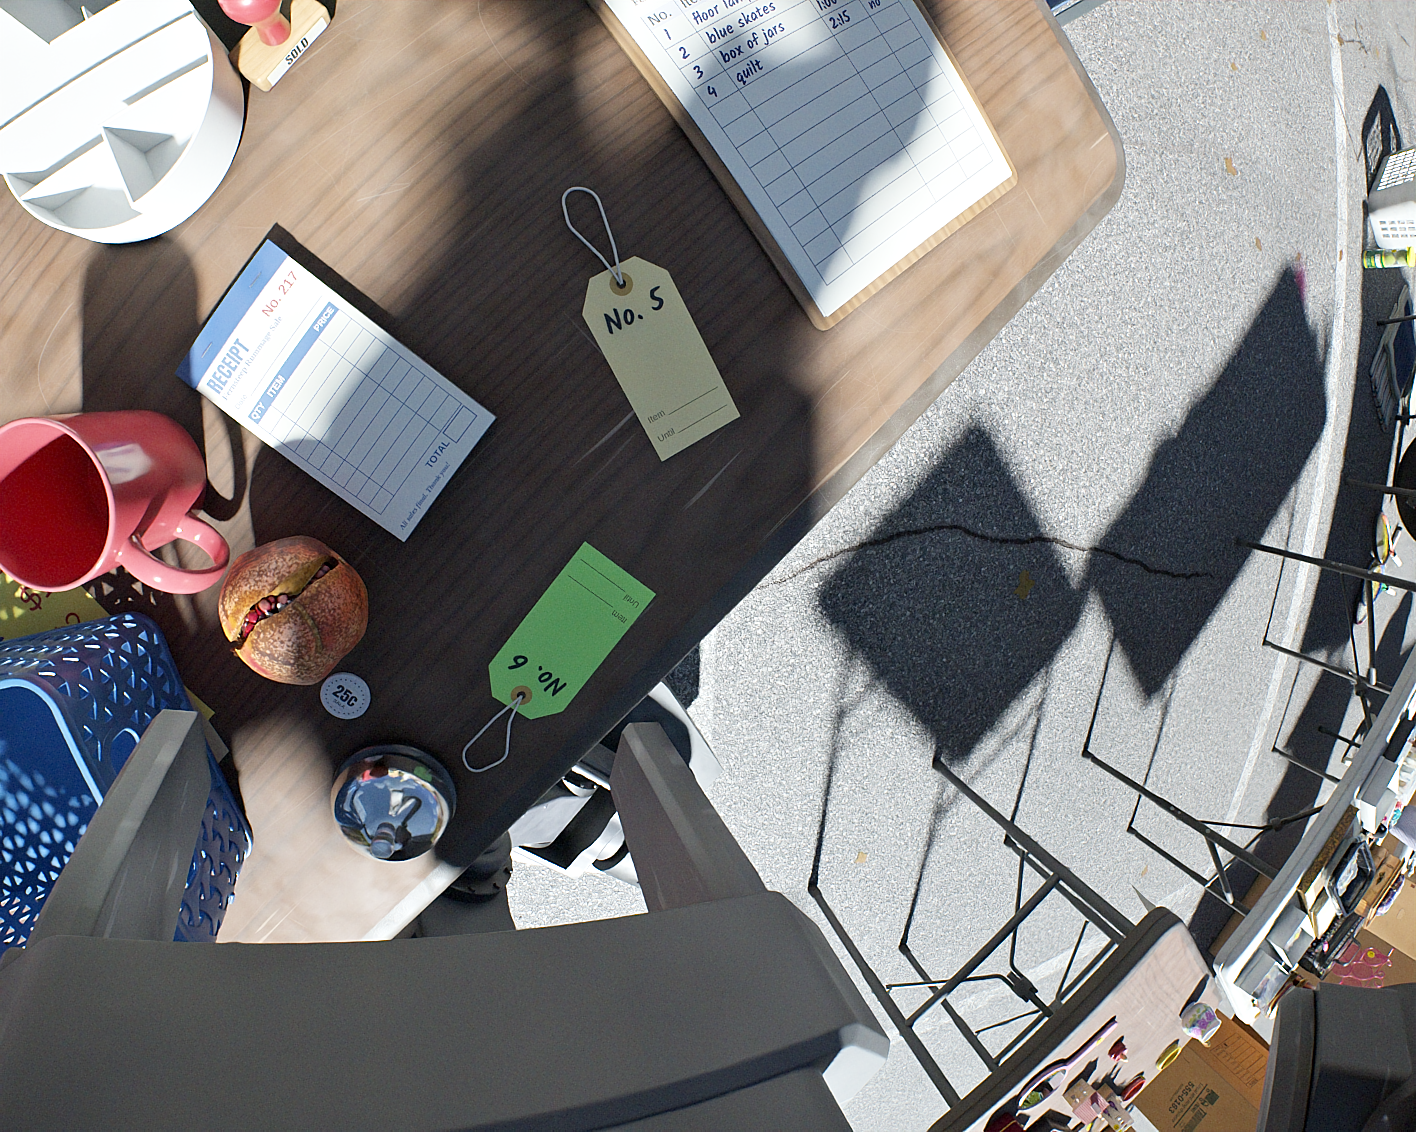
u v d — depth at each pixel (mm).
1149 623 1721
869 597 1352
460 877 512
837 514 1283
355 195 301
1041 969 2024
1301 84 1553
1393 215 1727
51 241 248
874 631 1376
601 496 381
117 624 285
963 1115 795
